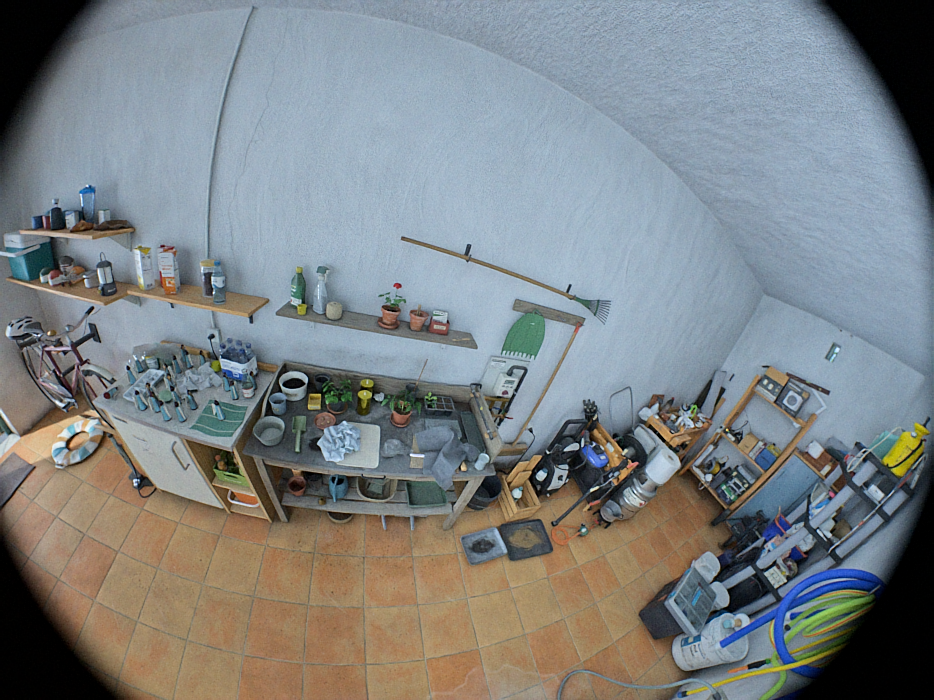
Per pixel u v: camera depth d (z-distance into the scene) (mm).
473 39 695
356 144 888
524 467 1807
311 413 1159
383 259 1163
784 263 1115
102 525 465
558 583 1243
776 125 347
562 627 946
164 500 860
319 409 1196
